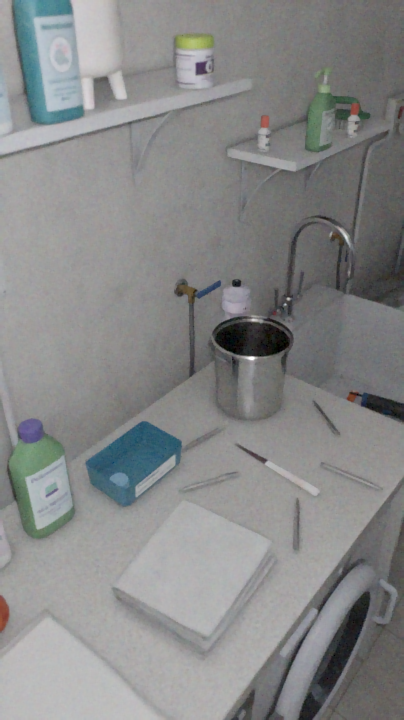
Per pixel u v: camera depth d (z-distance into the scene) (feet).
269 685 3.954
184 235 4.861
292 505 3.998
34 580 3.536
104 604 3.403
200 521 3.687
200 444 4.496
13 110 3.000
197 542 3.567
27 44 2.575
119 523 3.880
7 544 3.568
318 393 5.009
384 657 6.230
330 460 4.350
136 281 4.603
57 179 3.701
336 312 6.756
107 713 2.905
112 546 3.731
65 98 2.743
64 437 4.595
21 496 3.581
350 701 5.873
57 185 3.717
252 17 4.577
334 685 5.094
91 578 3.544
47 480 3.588
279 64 5.045
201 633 3.066
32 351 4.035
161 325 5.047
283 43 4.987
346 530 3.826
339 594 4.337
